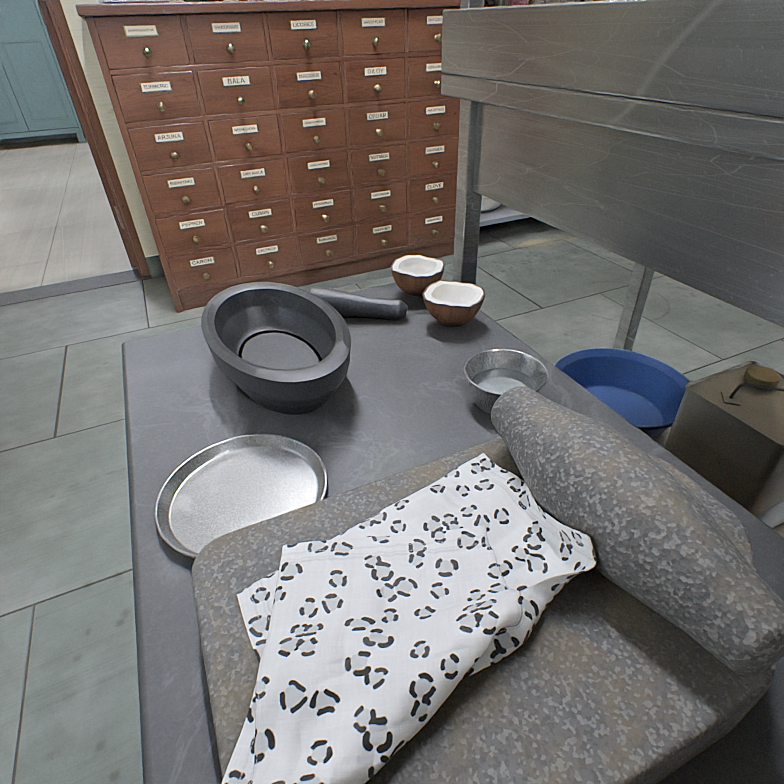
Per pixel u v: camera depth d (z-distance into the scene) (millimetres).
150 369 740
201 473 562
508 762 283
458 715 303
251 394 619
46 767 791
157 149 1712
